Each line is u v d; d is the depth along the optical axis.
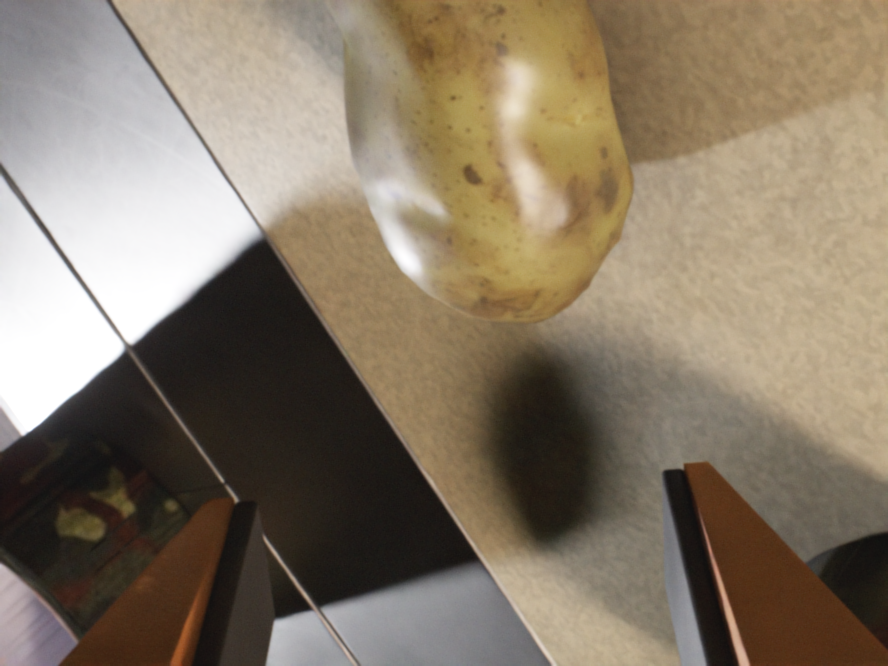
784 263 0.310
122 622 0.114
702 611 0.119
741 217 0.309
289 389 0.433
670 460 0.363
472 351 0.379
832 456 0.334
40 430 0.520
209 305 0.430
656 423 0.358
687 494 0.135
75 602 0.476
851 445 0.329
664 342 0.341
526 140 0.270
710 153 0.304
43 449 0.507
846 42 0.273
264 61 0.359
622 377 0.355
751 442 0.345
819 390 0.325
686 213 0.316
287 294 0.407
